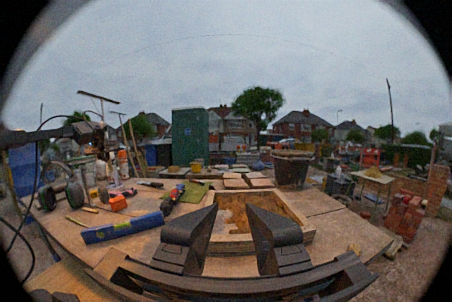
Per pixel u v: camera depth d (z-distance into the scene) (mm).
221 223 328
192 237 64
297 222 275
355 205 1419
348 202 1158
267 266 61
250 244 220
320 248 202
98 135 276
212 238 225
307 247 217
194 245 89
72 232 171
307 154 504
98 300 101
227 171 2305
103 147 345
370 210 1160
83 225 218
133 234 255
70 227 184
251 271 181
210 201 392
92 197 397
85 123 224
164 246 58
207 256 222
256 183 558
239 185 543
